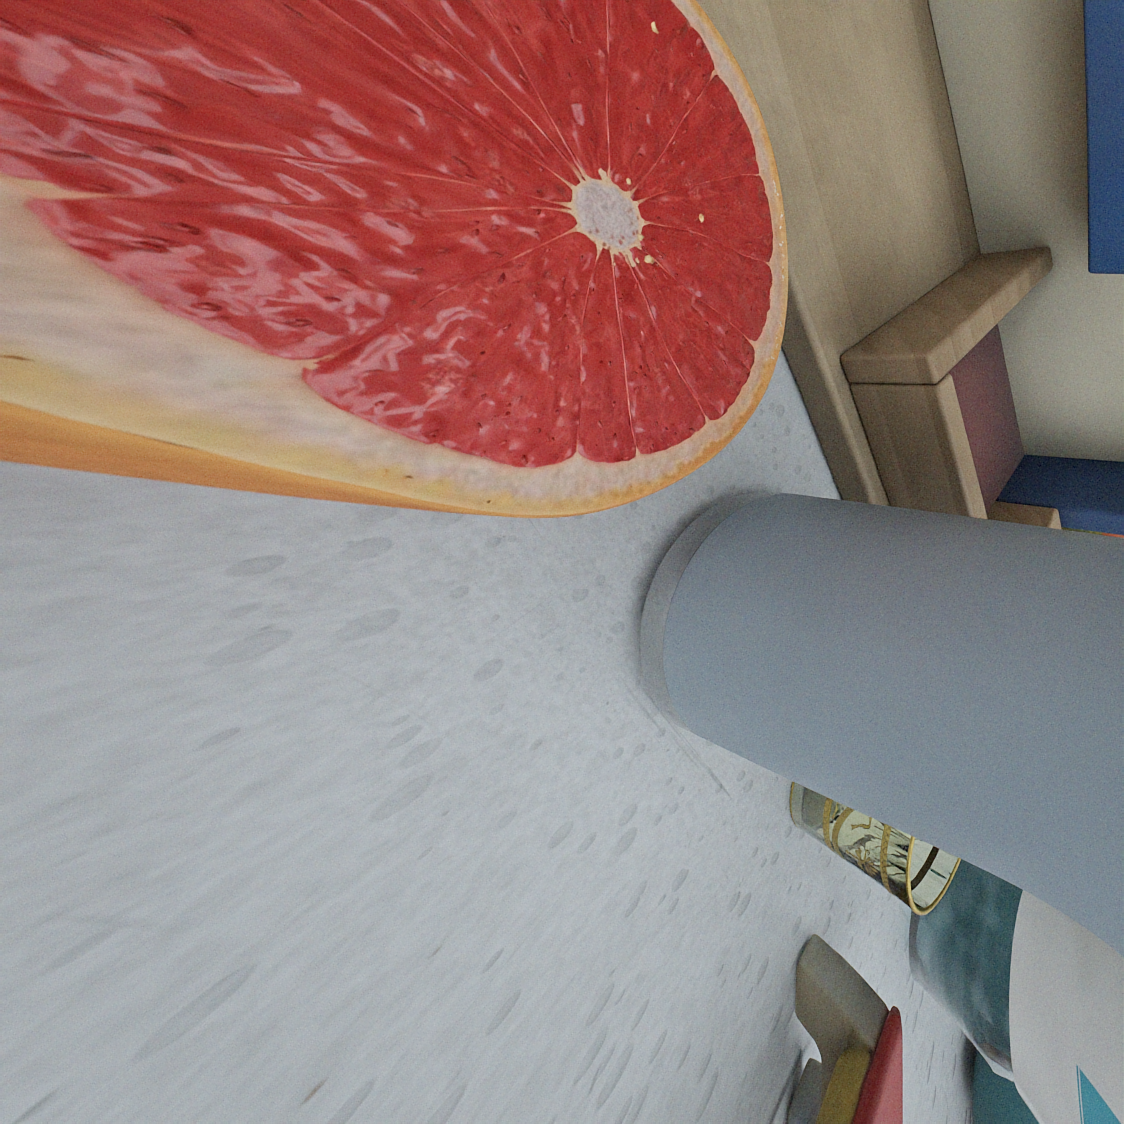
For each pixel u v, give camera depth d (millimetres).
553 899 159
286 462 75
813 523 161
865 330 230
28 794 115
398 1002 145
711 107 126
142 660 115
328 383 76
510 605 141
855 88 220
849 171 219
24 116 69
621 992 179
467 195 85
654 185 114
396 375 79
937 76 270
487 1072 160
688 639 151
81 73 71
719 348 134
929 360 199
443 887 143
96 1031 125
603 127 103
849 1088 213
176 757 119
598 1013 176
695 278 126
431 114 83
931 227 270
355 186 78
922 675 118
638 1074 189
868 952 276
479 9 89
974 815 110
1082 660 108
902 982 304
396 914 140
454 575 132
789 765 138
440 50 85
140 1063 128
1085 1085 256
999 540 139
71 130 70
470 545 134
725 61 129
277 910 130
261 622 119
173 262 71
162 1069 129
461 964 150
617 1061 183
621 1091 186
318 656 123
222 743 120
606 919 171
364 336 78
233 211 74
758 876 214
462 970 150
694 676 149
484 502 88
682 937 191
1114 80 209
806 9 196
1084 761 100
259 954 131
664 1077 196
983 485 321
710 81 125
